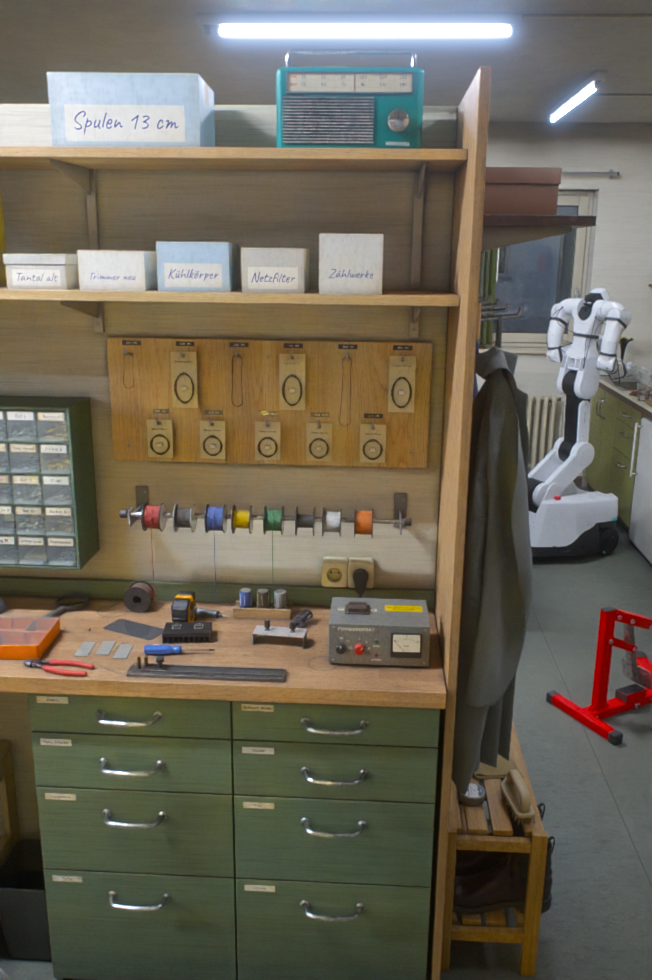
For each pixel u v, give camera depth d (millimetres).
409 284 2002
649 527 5046
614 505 5137
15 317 2072
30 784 2421
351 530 2170
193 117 1704
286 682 1816
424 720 1828
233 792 1919
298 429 2085
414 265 1978
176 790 1907
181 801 1914
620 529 5762
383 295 1740
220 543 2198
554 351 5227
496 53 4050
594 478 6338
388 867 1931
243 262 1770
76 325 2069
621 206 6268
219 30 3445
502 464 1821
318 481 2140
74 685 1824
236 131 1933
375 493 2141
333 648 1881
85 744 1888
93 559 2228
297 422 2081
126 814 1931
